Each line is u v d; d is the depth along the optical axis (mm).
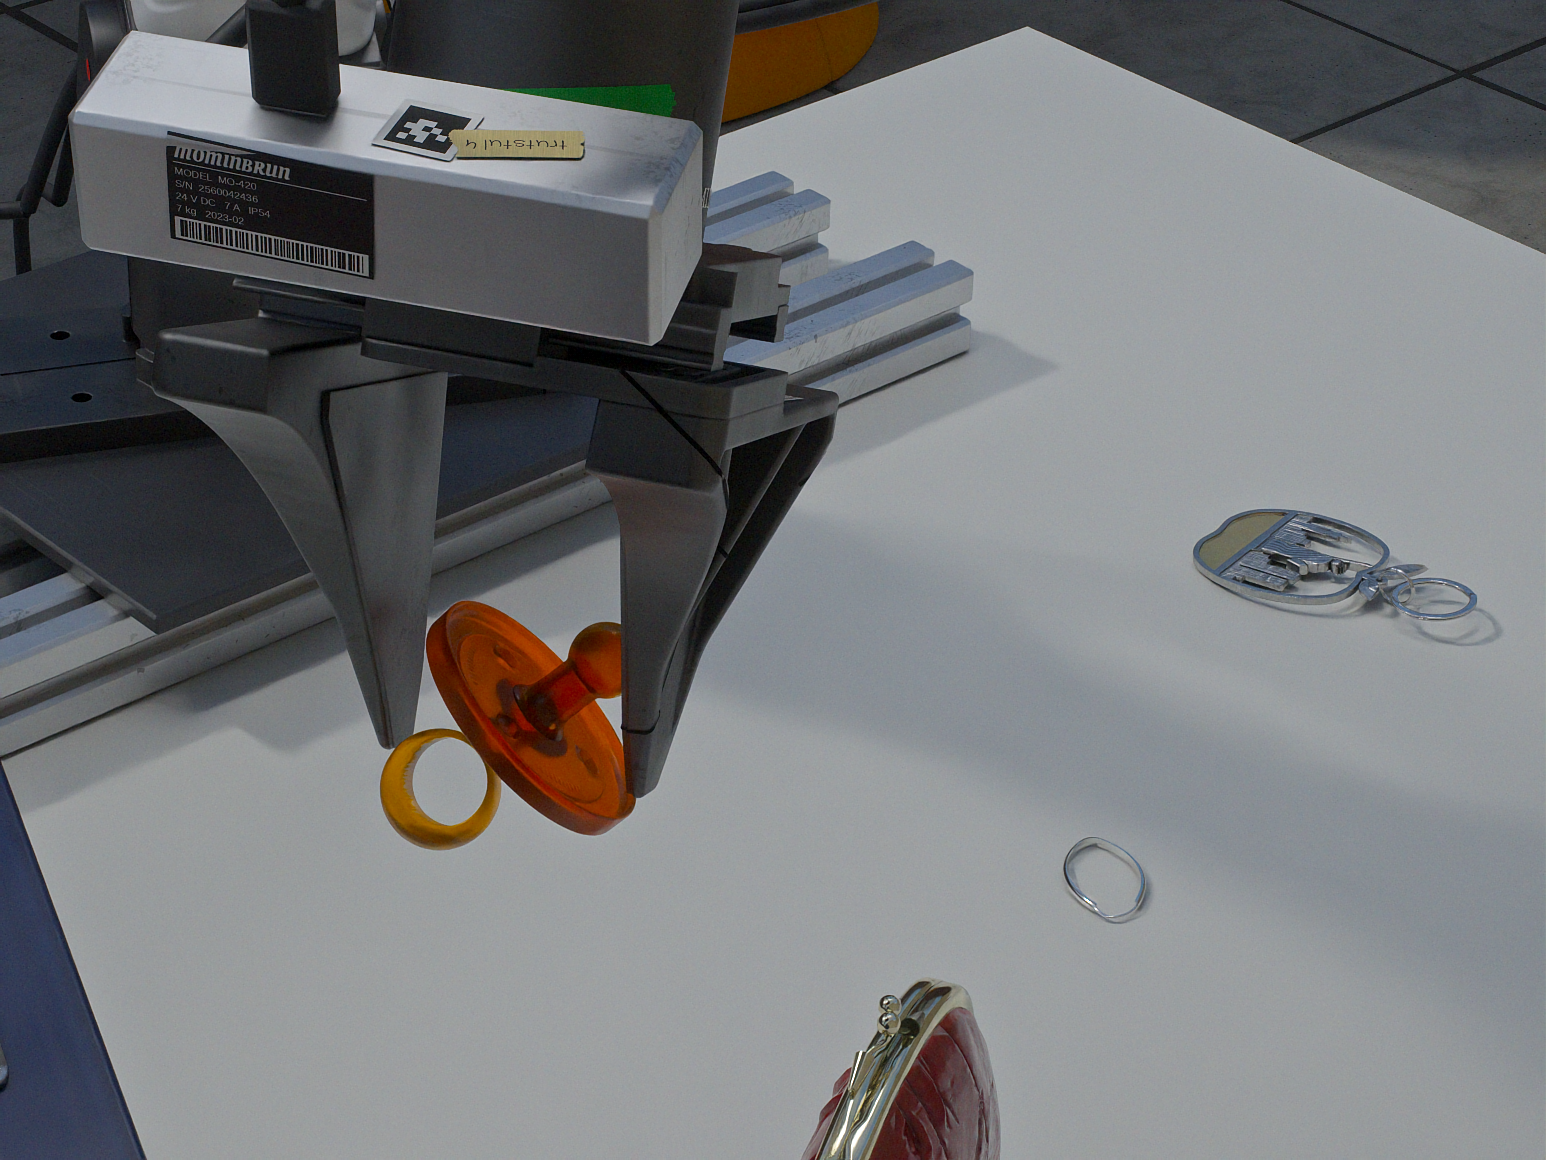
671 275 574
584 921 1018
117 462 1141
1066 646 1138
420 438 716
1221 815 1067
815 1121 952
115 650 1085
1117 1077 969
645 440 620
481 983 995
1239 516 1198
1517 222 3244
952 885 1036
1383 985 1004
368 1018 981
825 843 1051
